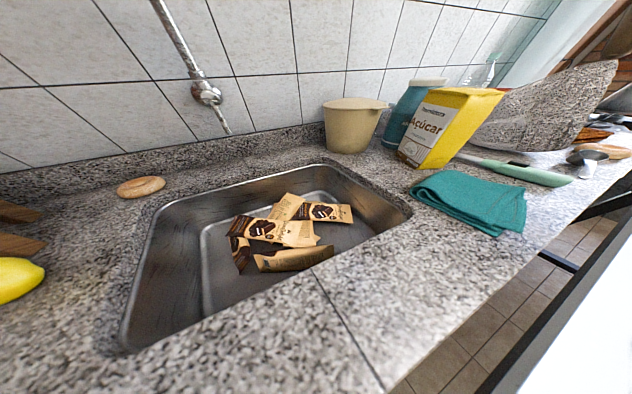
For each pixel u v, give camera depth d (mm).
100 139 323
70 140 306
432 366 621
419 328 149
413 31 434
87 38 236
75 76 256
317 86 432
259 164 440
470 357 636
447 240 223
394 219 333
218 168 431
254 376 130
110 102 292
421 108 333
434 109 301
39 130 281
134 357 141
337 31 361
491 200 260
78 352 146
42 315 171
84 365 139
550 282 839
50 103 265
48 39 224
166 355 142
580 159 354
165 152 380
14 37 213
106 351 152
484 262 196
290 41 338
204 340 149
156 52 273
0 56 218
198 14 263
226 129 314
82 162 331
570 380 168
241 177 405
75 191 360
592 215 607
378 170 387
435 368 617
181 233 374
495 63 685
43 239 256
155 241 292
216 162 455
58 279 202
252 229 365
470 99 249
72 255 229
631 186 1436
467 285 177
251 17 290
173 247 324
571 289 269
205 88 284
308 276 192
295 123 484
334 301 170
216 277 350
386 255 209
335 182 493
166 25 221
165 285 259
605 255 287
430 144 323
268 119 440
